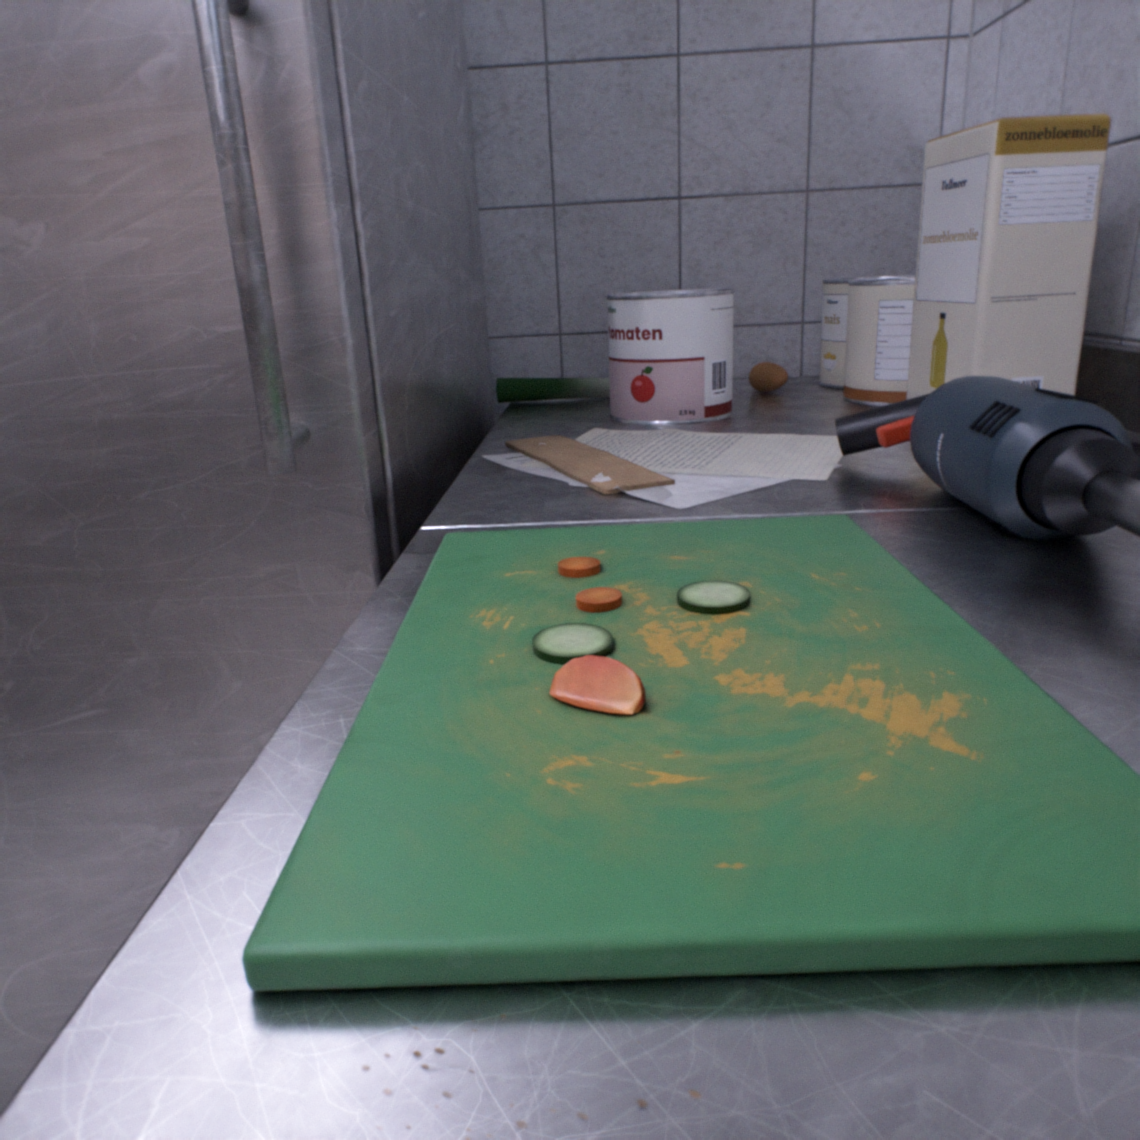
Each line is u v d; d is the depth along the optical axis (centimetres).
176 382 69.4
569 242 141.7
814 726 33.1
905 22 130.0
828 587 47.1
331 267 66.1
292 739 37.2
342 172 67.2
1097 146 83.6
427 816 28.8
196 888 28.2
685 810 28.4
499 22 132.1
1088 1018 21.8
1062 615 45.7
